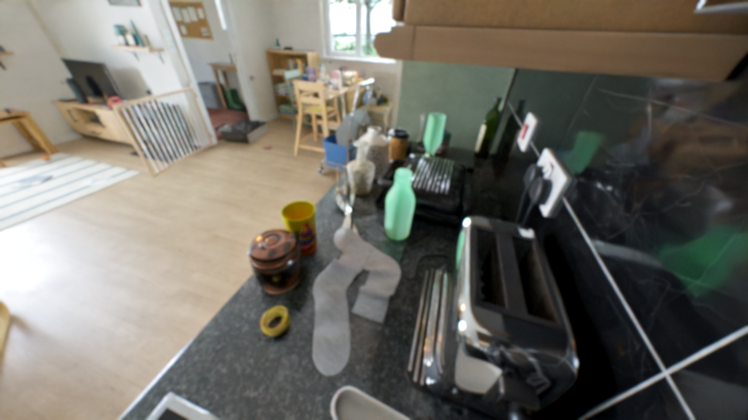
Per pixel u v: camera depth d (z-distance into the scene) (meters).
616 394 0.251
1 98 2.764
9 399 1.068
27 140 2.938
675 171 0.240
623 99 0.336
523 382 0.266
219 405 0.371
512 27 0.243
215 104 4.781
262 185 2.559
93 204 2.194
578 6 0.222
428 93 1.193
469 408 0.358
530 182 0.522
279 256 0.475
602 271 0.305
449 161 0.847
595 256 0.323
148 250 1.777
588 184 0.371
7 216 2.016
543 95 0.645
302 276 0.568
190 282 1.571
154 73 2.866
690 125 0.235
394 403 0.380
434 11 0.256
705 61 0.208
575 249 0.367
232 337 0.452
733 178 0.192
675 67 0.215
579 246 0.360
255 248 0.484
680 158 0.238
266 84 4.098
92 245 1.798
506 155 0.885
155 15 2.486
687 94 0.245
